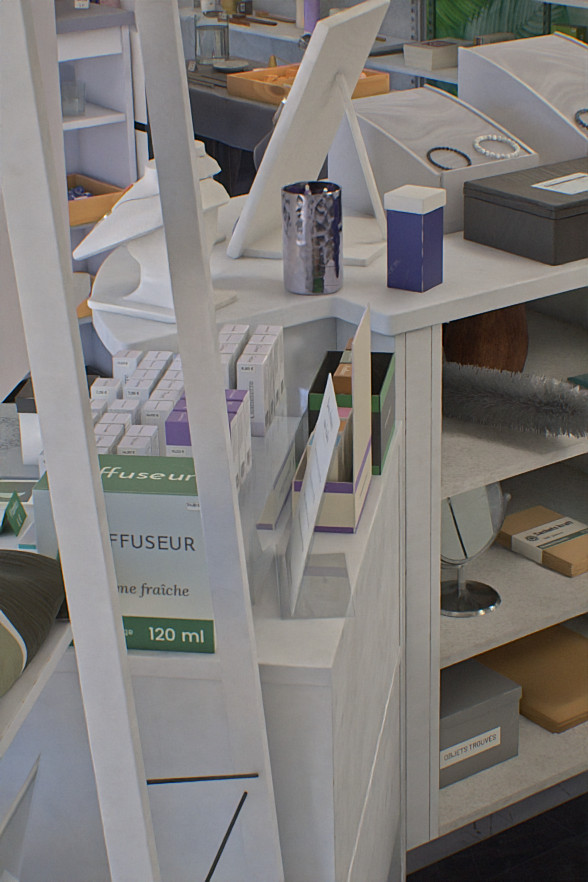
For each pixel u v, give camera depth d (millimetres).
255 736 1752
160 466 1808
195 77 5094
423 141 2766
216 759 1829
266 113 4709
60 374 1227
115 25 4085
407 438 2459
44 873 1910
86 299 4254
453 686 2856
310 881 1864
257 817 1785
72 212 4140
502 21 6385
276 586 1933
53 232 1192
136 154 4236
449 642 2668
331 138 2753
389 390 2269
